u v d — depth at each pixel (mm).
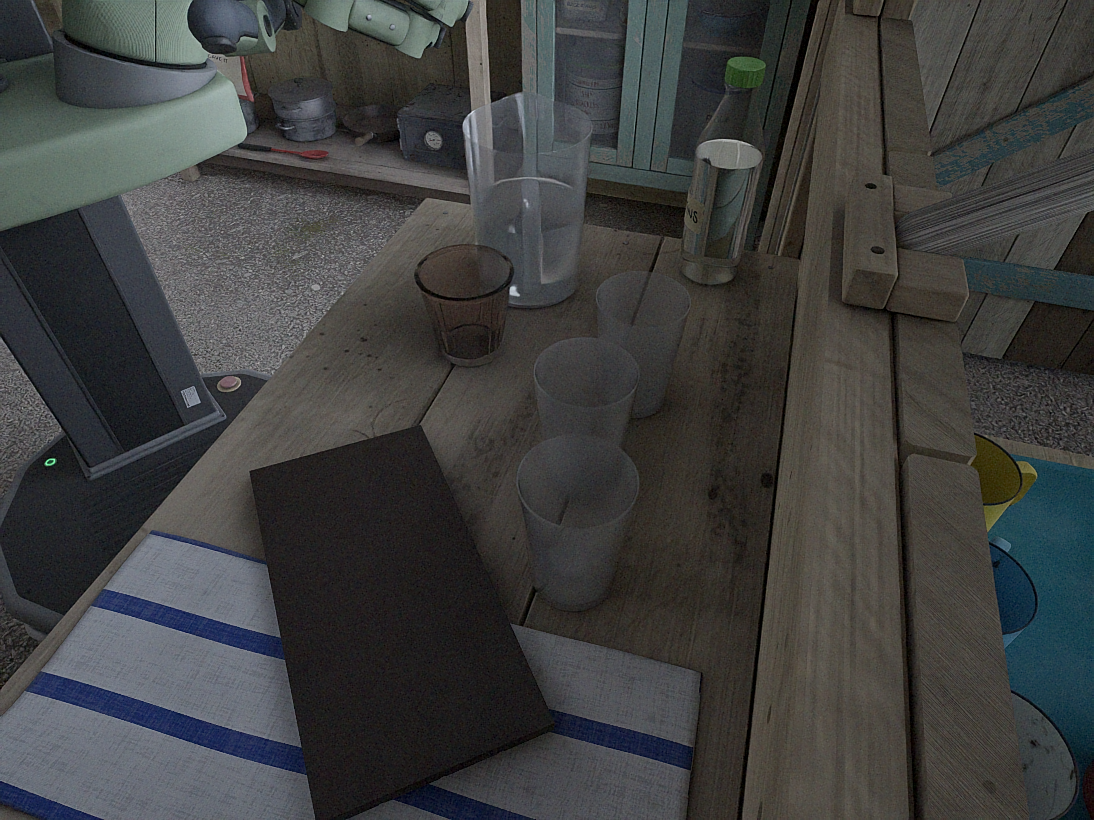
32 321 1128
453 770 417
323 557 515
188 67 867
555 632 501
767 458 616
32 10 924
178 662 480
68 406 1240
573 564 540
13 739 438
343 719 431
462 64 2565
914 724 203
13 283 1082
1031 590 545
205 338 2041
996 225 321
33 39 941
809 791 186
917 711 203
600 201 2604
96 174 813
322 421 644
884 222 343
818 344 319
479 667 458
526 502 582
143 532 558
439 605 490
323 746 419
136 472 1348
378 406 657
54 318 1146
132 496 1306
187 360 1335
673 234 2450
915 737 200
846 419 281
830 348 312
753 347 720
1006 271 1786
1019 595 559
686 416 651
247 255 2340
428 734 426
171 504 577
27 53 945
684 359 706
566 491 590
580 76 2126
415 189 2420
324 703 438
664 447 624
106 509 1285
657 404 661
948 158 1650
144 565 531
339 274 2268
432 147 2403
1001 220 319
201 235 2423
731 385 680
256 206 2561
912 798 187
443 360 703
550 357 709
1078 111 1515
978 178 1679
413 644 468
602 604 516
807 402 313
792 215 881
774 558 309
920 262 326
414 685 448
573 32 1958
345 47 2652
